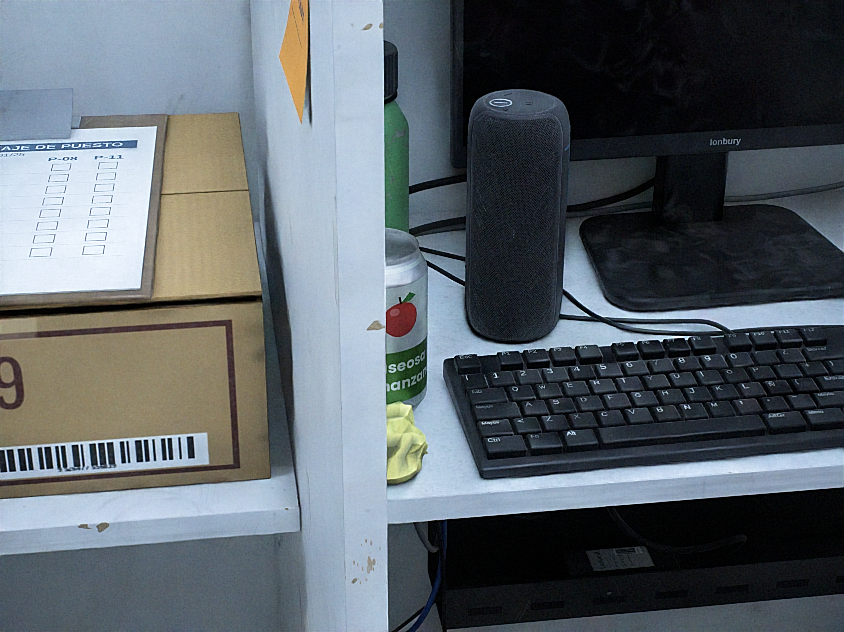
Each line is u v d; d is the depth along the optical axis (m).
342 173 0.588
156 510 0.999
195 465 1.018
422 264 1.060
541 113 1.118
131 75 1.324
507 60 1.217
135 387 0.987
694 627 1.678
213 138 1.200
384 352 0.624
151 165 1.137
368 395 0.632
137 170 1.128
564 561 1.555
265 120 1.160
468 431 1.062
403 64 1.355
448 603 1.497
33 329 0.959
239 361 0.990
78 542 0.990
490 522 1.575
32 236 1.027
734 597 1.545
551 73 1.227
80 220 1.050
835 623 1.705
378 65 0.572
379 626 0.683
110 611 1.559
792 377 1.115
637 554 1.563
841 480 1.056
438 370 1.162
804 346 1.160
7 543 0.982
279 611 1.542
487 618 1.511
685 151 1.274
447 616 1.503
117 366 0.979
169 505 1.004
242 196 1.100
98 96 1.328
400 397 1.081
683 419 1.073
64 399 0.983
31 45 1.301
